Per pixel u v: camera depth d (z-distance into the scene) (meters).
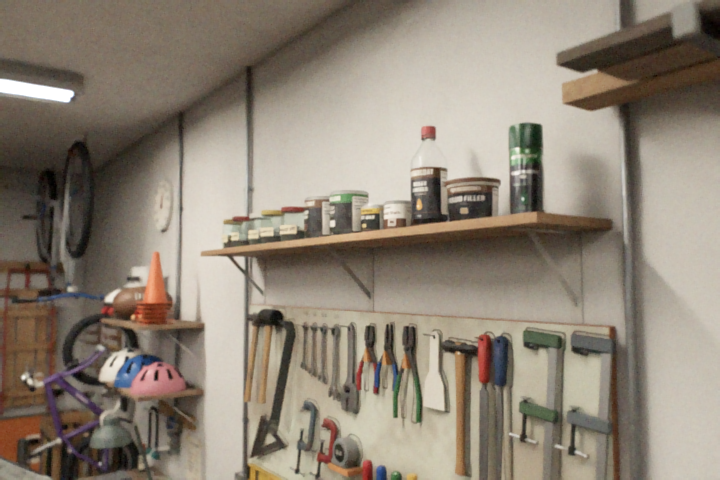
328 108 1.964
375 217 1.503
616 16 1.119
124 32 2.098
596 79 1.028
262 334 2.246
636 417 1.063
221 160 2.667
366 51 1.803
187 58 2.344
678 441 1.024
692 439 1.005
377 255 1.723
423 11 1.599
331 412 1.853
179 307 3.036
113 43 2.194
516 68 1.337
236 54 2.305
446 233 1.225
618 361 1.117
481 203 1.213
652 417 1.061
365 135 1.792
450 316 1.458
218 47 2.236
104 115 3.136
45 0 1.858
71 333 3.293
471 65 1.449
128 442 2.293
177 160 3.140
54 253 4.009
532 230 1.122
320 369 1.885
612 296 1.131
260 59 2.358
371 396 1.692
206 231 2.780
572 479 1.165
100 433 2.262
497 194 1.238
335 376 1.842
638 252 1.093
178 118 3.076
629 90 1.008
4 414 4.437
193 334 2.866
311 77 2.059
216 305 2.654
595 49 0.837
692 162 1.021
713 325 0.985
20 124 3.307
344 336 1.810
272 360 2.175
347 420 1.782
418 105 1.602
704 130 1.008
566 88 1.076
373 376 1.688
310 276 2.018
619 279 1.121
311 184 2.034
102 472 3.301
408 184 1.623
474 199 1.213
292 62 2.172
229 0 1.863
